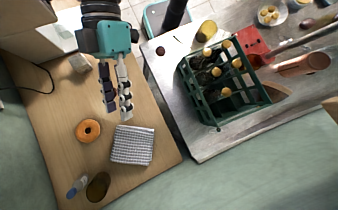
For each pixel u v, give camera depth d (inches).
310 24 29.19
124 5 66.25
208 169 20.68
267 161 17.74
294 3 29.58
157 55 27.37
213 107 25.11
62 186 24.34
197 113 25.26
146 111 26.89
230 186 16.28
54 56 26.41
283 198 13.20
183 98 26.50
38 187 22.24
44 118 25.60
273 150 19.22
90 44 8.72
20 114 24.47
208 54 18.21
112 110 12.65
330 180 13.56
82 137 24.18
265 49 28.28
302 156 16.78
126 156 23.00
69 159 24.92
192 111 26.26
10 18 17.35
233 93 24.72
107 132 25.90
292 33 29.64
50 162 24.71
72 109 26.09
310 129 20.88
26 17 17.81
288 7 30.35
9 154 20.36
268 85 24.71
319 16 30.35
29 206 20.28
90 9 8.38
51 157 24.82
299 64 25.22
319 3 30.71
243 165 18.58
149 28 55.28
